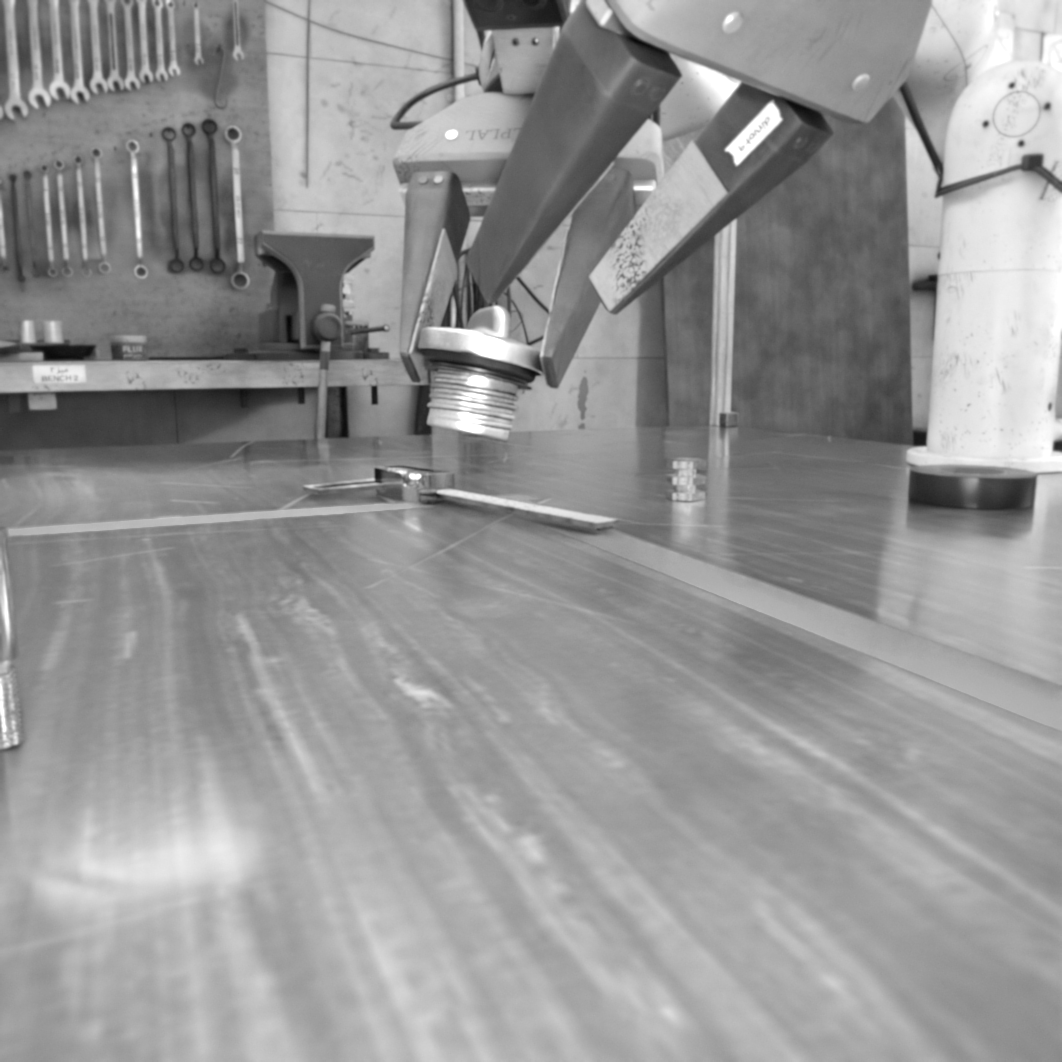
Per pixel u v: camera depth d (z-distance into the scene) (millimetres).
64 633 319
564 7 392
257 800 198
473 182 435
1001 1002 134
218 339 1906
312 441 1051
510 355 367
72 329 1800
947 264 765
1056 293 736
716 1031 129
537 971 142
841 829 185
